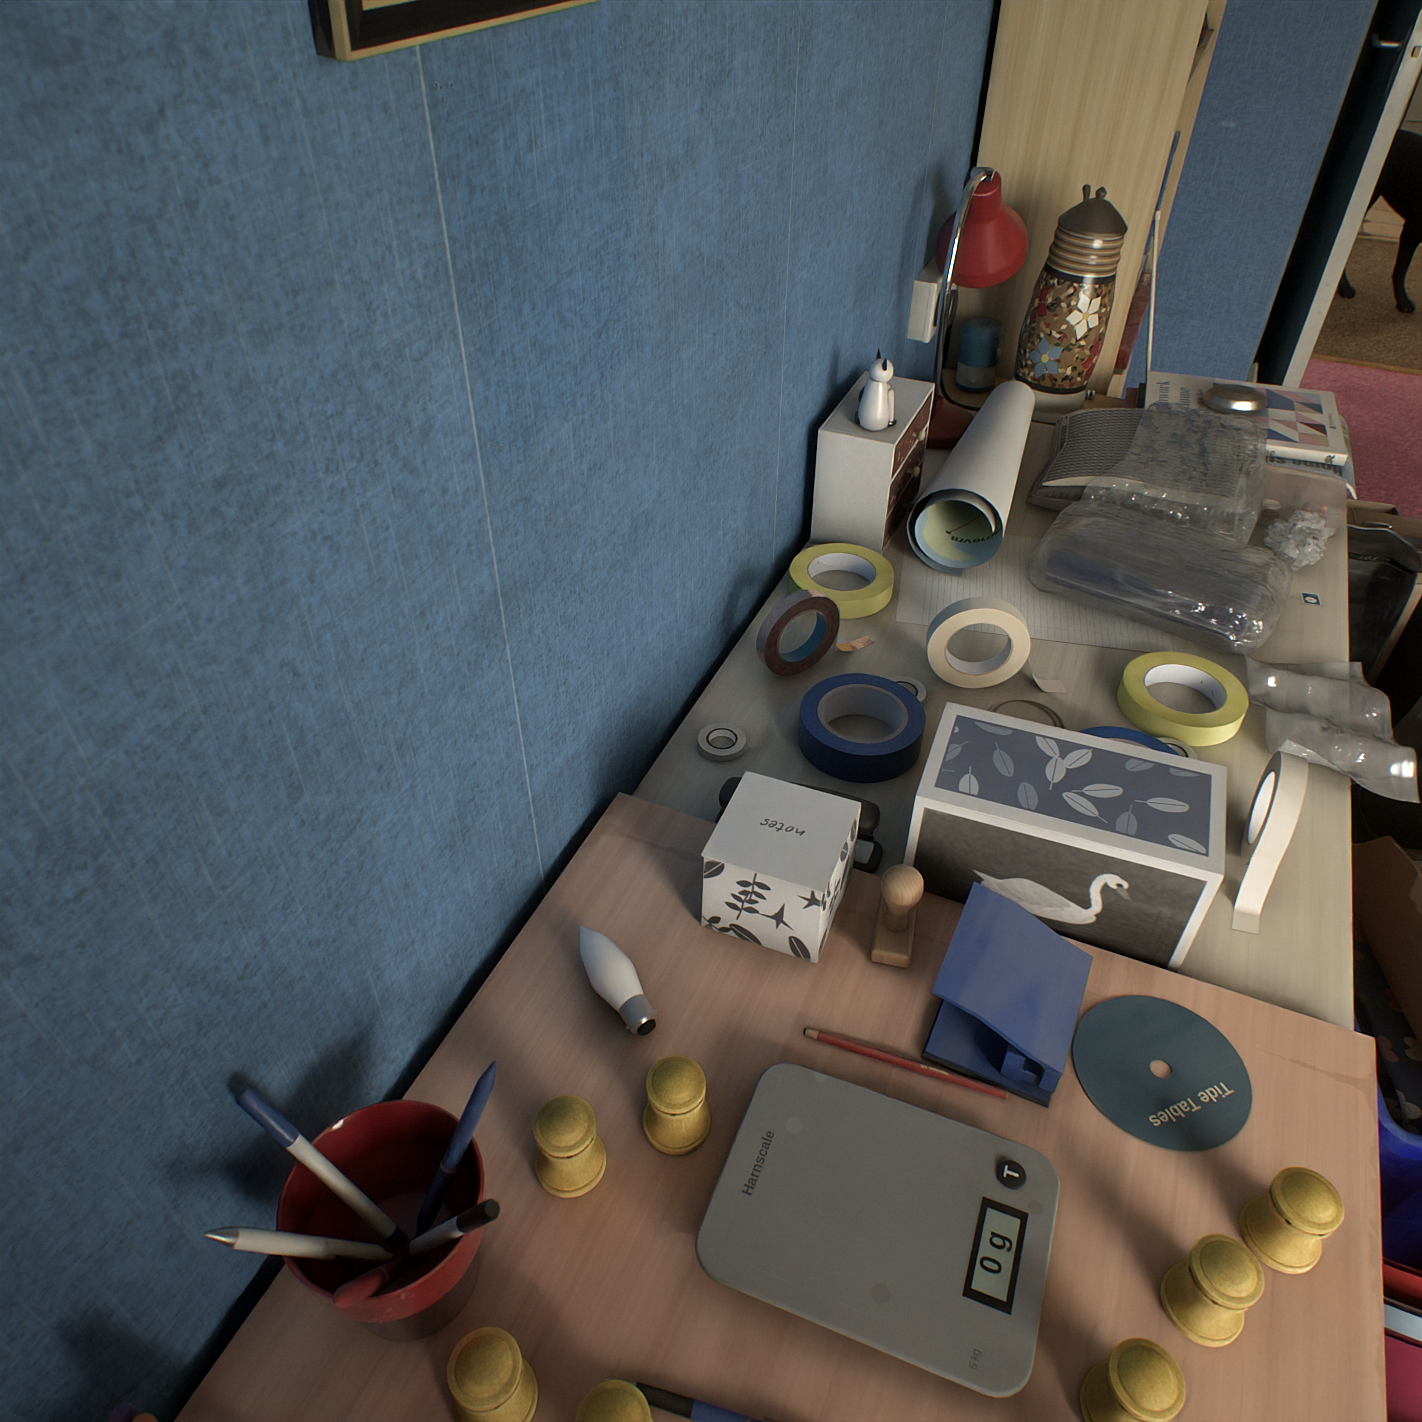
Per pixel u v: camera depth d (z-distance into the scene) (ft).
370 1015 2.299
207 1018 1.814
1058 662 3.755
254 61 1.393
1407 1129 3.763
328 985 2.121
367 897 2.166
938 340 4.670
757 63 2.807
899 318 4.977
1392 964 3.971
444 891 2.453
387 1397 1.978
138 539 1.426
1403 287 12.580
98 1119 1.643
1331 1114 2.402
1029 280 5.621
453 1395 1.838
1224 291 7.544
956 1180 2.206
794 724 3.506
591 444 2.527
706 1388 1.990
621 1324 2.072
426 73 1.690
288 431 1.623
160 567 1.472
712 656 3.781
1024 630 3.475
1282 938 2.866
